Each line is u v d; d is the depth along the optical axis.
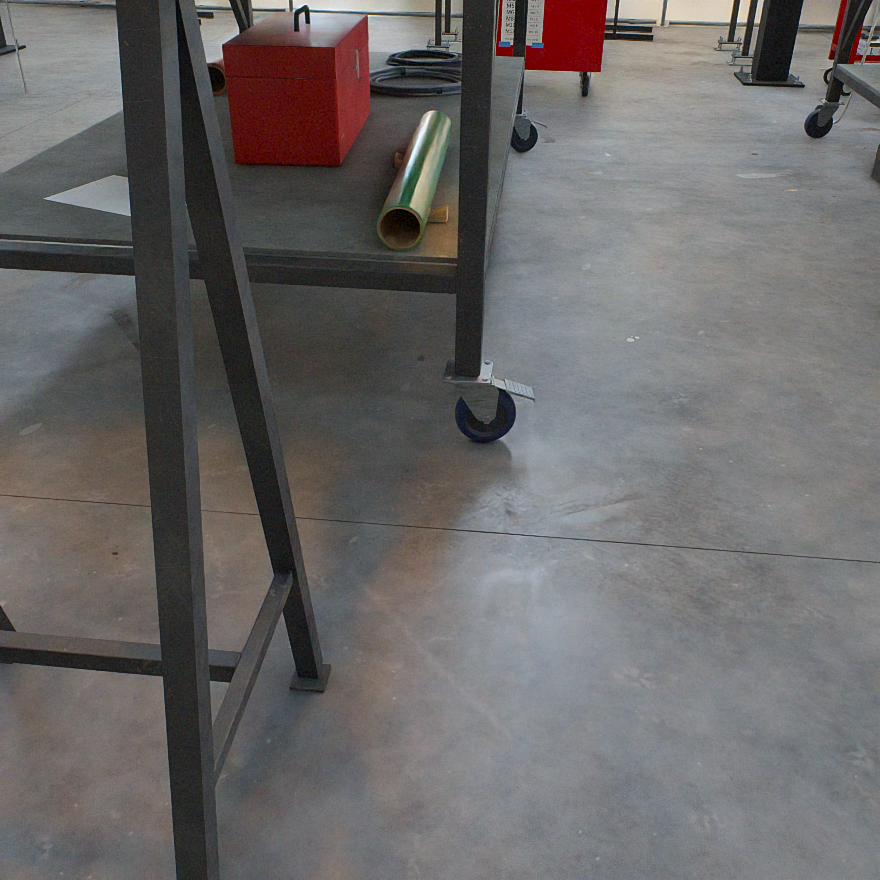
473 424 1.841
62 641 1.000
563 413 1.971
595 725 1.245
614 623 1.417
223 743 0.890
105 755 1.190
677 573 1.522
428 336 2.290
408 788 1.154
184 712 0.791
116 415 1.932
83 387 2.034
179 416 0.704
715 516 1.660
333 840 1.091
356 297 2.494
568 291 2.556
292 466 1.777
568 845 1.090
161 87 0.628
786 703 1.285
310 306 2.437
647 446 1.862
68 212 1.884
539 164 3.686
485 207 1.590
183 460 0.716
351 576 1.501
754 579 1.512
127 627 1.392
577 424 1.932
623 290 2.568
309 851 1.078
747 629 1.411
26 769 1.169
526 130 3.784
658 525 1.634
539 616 1.427
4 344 2.211
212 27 6.779
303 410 1.964
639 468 1.792
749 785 1.167
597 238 2.937
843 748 1.220
